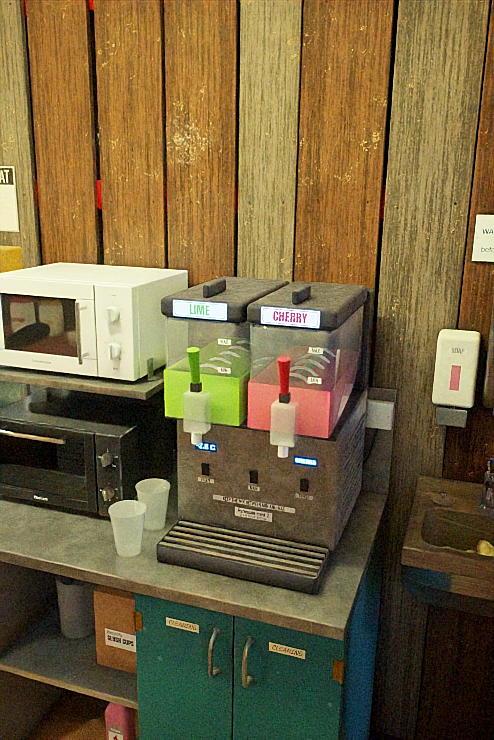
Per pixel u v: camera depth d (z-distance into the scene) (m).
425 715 2.211
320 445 1.611
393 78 1.764
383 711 2.260
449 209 1.796
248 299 1.541
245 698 1.597
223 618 1.560
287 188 1.924
